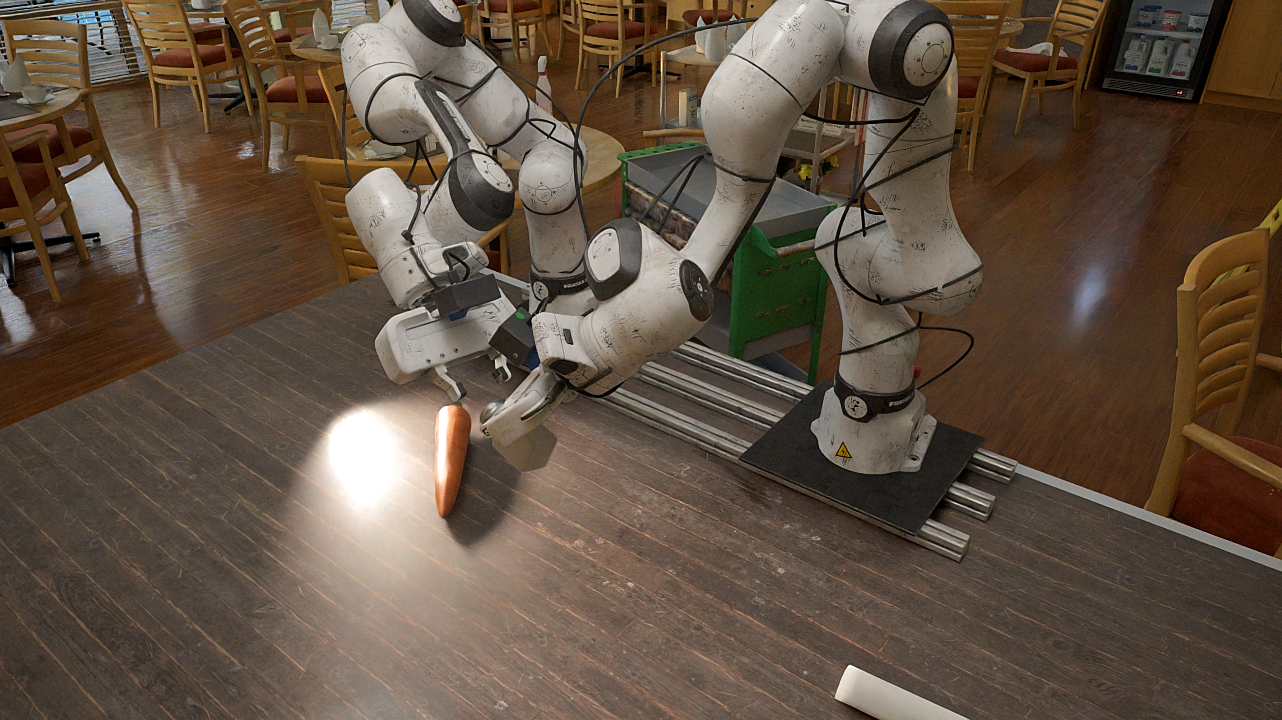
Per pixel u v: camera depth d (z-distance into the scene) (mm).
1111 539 1276
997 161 5380
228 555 1254
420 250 1095
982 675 1070
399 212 1104
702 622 1143
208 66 5888
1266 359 2050
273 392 1625
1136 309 3684
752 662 1087
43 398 3126
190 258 4171
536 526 1304
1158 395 3116
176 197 4887
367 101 1250
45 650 1109
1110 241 4306
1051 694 1046
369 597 1183
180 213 4677
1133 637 1120
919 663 1085
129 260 4154
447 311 1050
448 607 1167
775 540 1276
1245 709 1027
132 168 5323
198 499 1361
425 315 1077
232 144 5739
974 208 4698
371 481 1398
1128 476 2722
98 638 1125
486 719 1018
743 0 7044
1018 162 5361
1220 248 1890
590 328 983
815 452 1400
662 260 968
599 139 3383
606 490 1376
